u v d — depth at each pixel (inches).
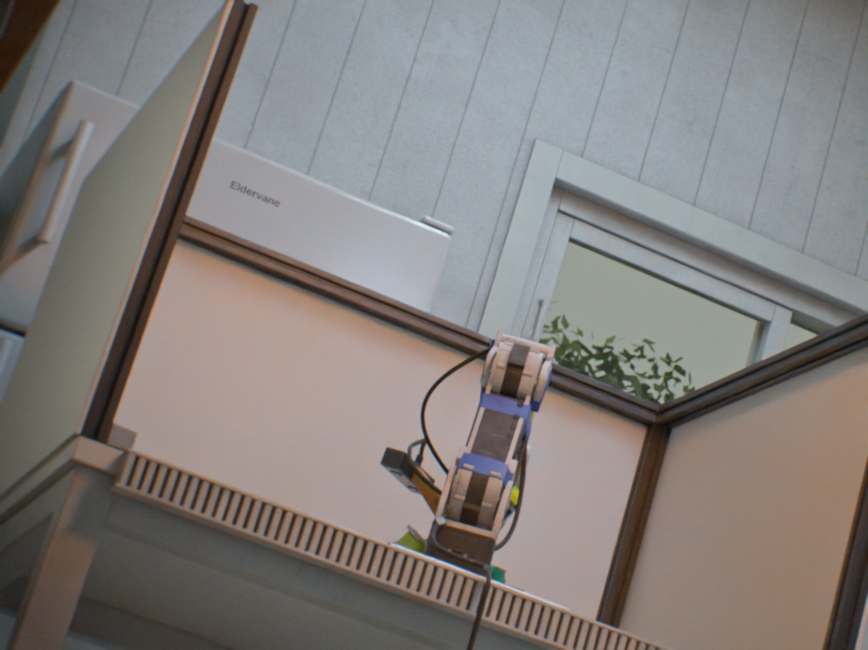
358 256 164.91
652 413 153.55
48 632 105.12
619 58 207.99
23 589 134.40
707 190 208.46
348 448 146.12
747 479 139.71
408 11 201.11
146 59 191.16
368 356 147.96
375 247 165.55
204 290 144.86
